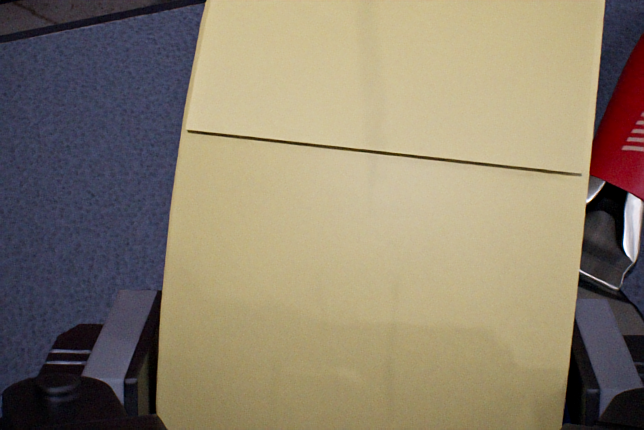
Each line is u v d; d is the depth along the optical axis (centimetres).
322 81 21.3
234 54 21.5
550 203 20.7
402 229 20.8
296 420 21.3
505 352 20.7
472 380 20.8
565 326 20.6
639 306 59.1
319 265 20.9
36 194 60.5
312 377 21.1
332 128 21.0
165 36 65.5
